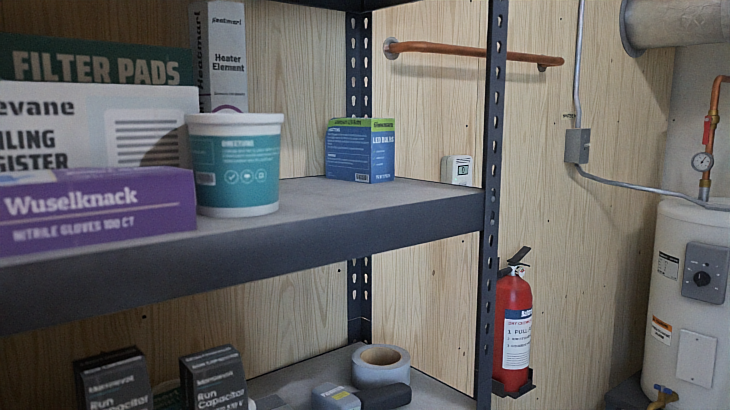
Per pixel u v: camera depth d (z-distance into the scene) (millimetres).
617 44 1790
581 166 1748
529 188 1572
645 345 1864
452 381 1461
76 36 774
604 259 1945
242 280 593
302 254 640
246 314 1018
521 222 1570
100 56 712
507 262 1552
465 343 1475
